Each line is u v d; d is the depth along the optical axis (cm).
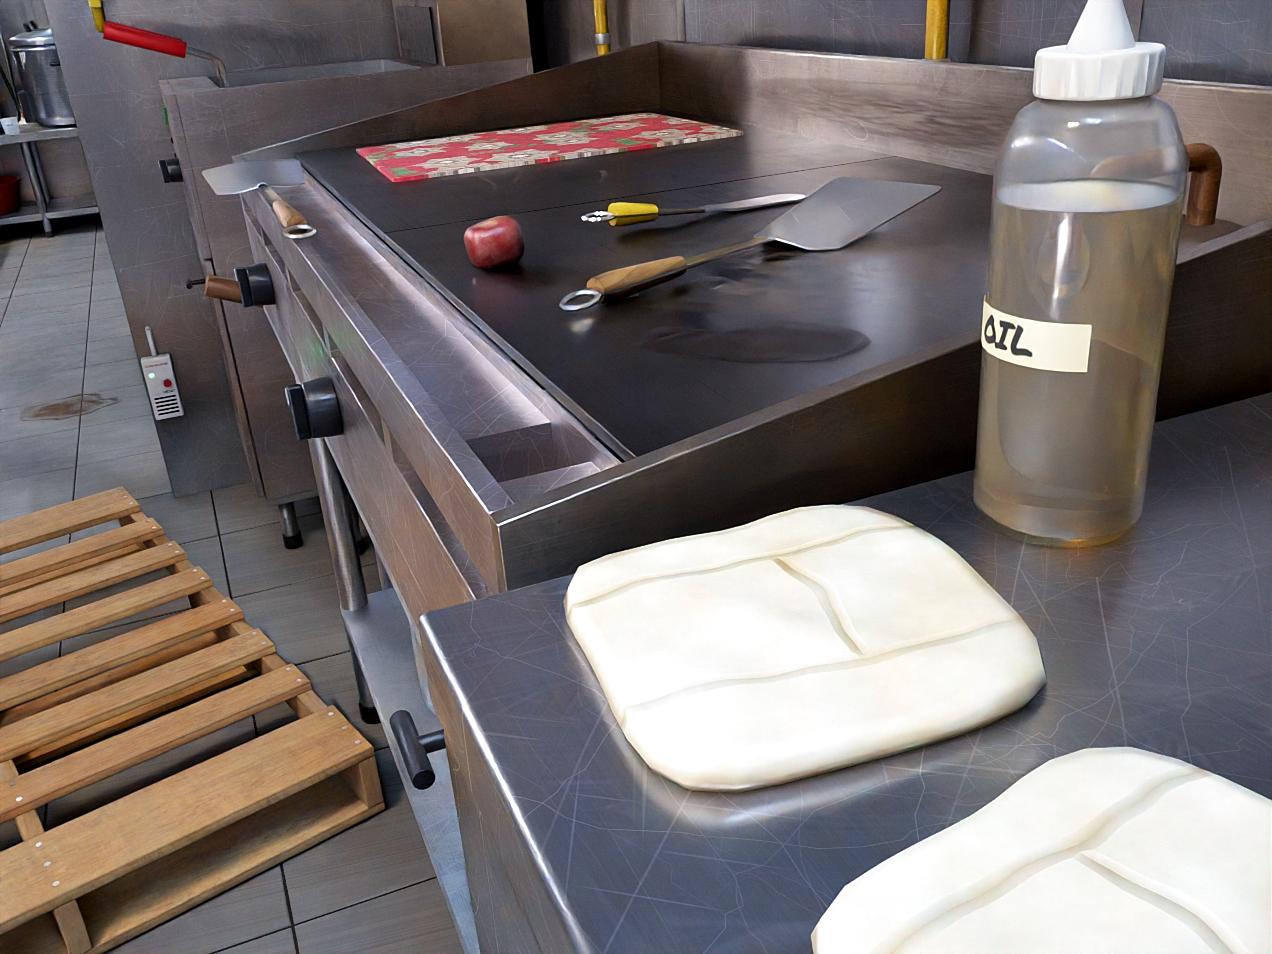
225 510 254.6
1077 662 35.5
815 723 31.8
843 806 30.3
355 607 169.5
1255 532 42.1
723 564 40.6
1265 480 45.9
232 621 189.9
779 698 32.9
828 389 48.3
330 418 88.9
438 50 212.1
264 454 224.0
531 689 36.2
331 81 204.2
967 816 29.6
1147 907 25.3
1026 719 33.1
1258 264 54.5
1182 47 88.0
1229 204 79.8
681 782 31.0
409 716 60.4
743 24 149.4
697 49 149.2
